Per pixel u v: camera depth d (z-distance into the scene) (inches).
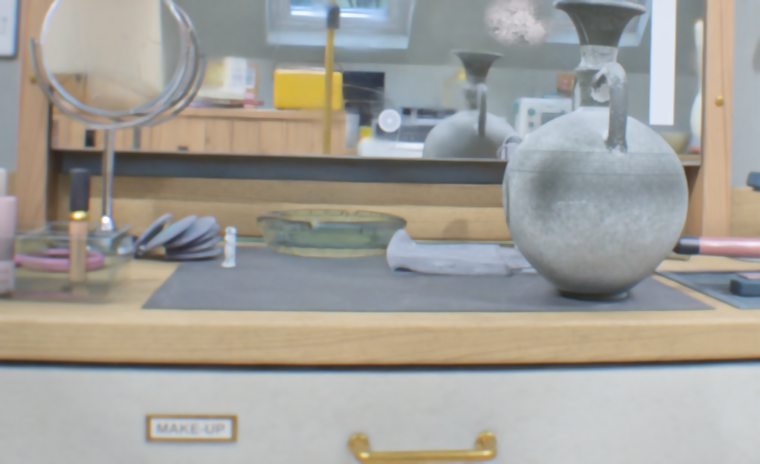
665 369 30.65
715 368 30.92
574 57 48.65
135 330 27.95
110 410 27.89
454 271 37.94
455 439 29.50
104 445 27.82
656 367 30.68
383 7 47.22
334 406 28.95
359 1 47.04
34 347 27.46
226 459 28.38
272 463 28.59
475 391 29.65
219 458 28.35
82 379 27.79
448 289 34.74
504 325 29.72
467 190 49.41
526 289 35.21
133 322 27.97
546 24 48.48
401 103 47.20
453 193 49.29
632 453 30.37
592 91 34.10
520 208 32.75
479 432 29.62
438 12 47.64
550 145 32.68
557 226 31.81
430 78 47.47
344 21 46.89
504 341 29.68
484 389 29.69
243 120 45.97
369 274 37.44
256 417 28.57
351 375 29.07
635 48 49.18
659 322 30.54
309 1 46.66
